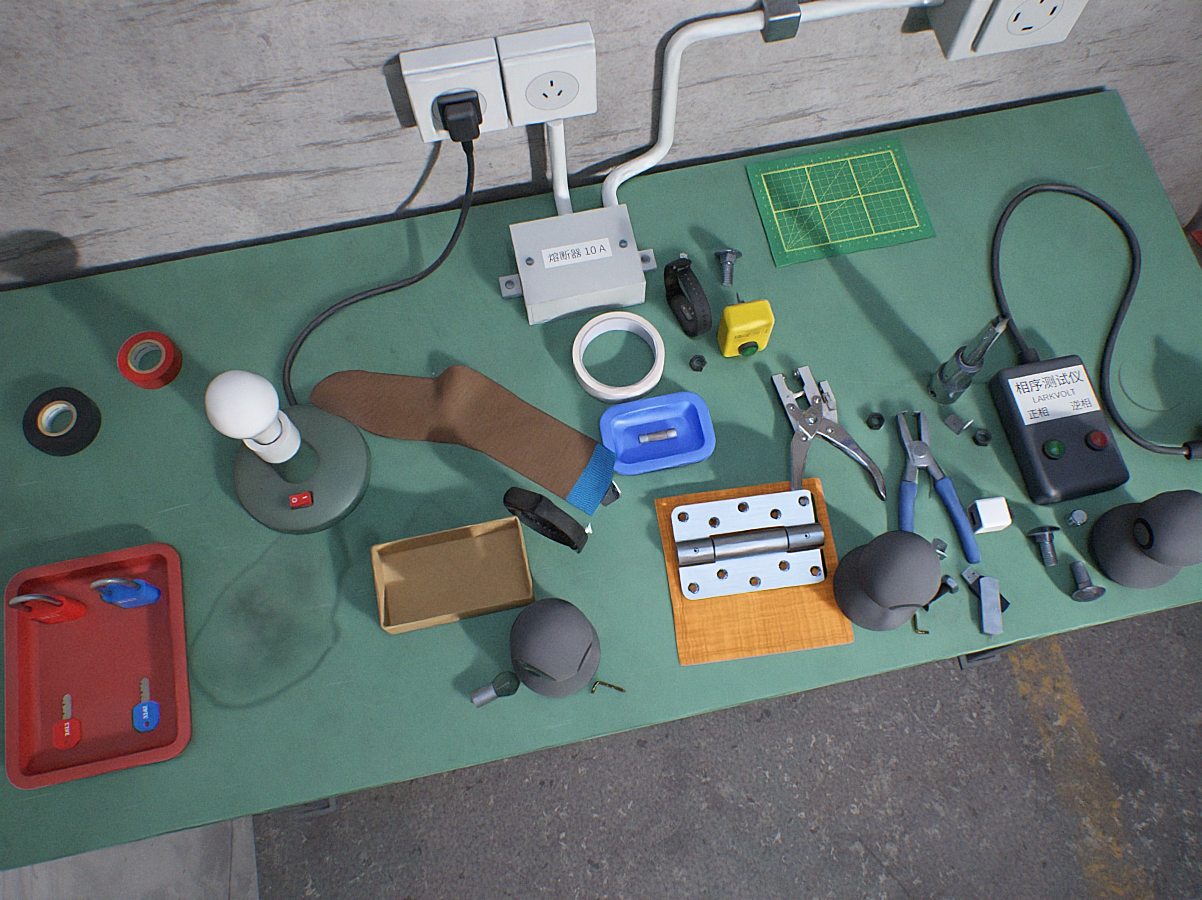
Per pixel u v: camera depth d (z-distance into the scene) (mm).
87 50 773
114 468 950
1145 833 1589
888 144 1077
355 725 869
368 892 1554
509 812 1595
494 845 1578
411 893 1554
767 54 949
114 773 855
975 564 921
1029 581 916
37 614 863
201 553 921
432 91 851
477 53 844
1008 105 1119
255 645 893
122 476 947
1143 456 958
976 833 1587
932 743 1635
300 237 1064
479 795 1604
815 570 916
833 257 1032
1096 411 937
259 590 910
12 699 854
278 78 843
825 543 925
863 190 1057
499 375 985
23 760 843
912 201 1052
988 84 1073
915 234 1039
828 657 891
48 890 994
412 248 1034
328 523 920
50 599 848
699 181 1064
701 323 951
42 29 746
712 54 933
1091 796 1607
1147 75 1122
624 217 997
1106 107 1099
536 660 777
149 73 808
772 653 892
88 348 993
